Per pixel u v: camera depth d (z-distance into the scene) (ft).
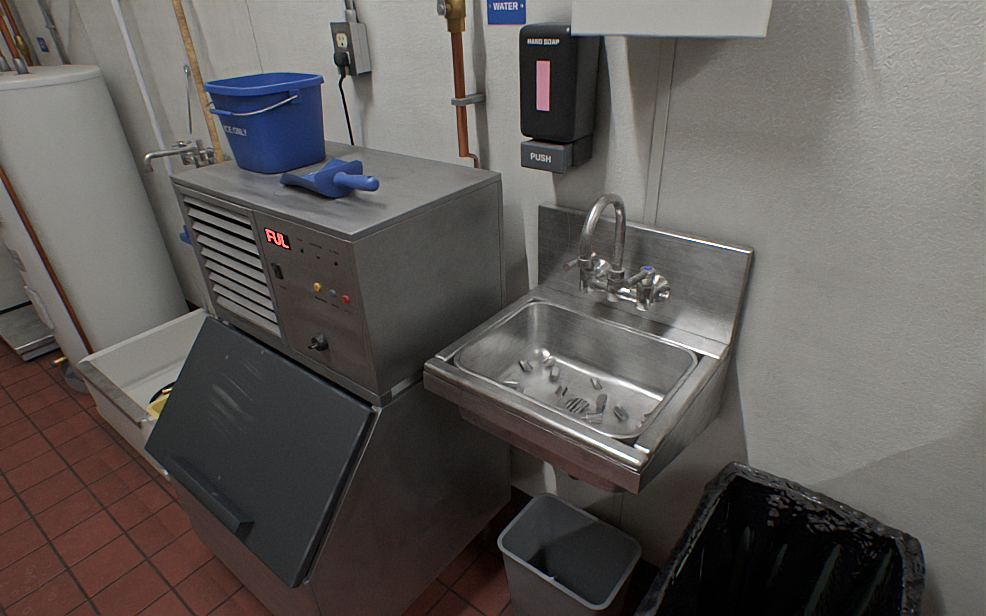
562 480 5.059
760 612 3.836
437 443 4.077
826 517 3.254
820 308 3.006
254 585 4.392
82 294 7.194
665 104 3.049
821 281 2.944
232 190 3.618
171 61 6.238
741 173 2.964
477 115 3.897
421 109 4.201
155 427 4.425
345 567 3.659
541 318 3.966
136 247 7.432
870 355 2.948
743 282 3.150
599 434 2.749
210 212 4.263
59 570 5.413
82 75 6.496
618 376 3.762
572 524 4.659
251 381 4.020
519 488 5.544
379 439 3.548
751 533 3.631
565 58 2.963
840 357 3.050
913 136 2.446
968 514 2.983
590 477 2.954
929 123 2.394
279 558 3.435
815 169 2.738
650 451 2.644
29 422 7.356
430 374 3.339
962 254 2.517
